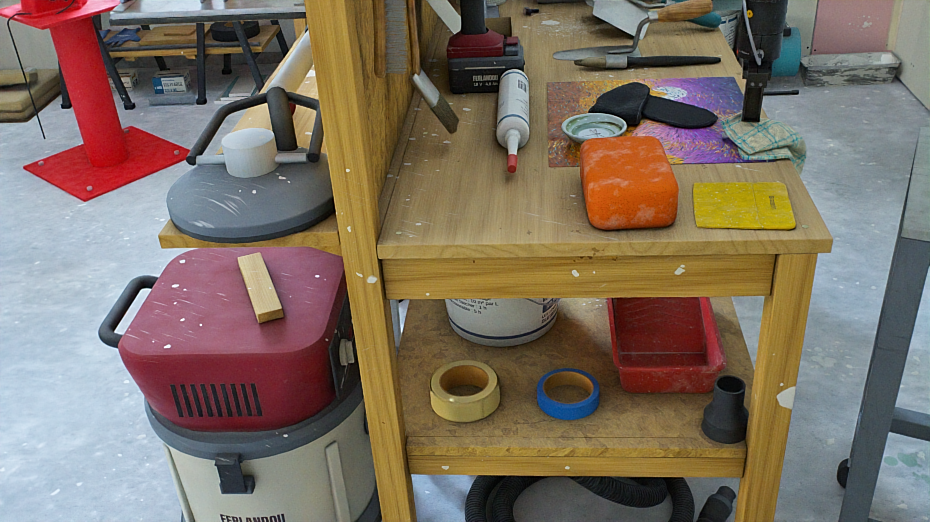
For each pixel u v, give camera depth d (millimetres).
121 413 2110
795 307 1144
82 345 2353
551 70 1639
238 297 1485
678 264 1138
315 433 1447
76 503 1873
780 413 1234
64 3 2970
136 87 4013
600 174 1139
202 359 1358
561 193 1231
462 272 1168
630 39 1758
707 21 1750
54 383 2223
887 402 1291
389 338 1231
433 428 1379
